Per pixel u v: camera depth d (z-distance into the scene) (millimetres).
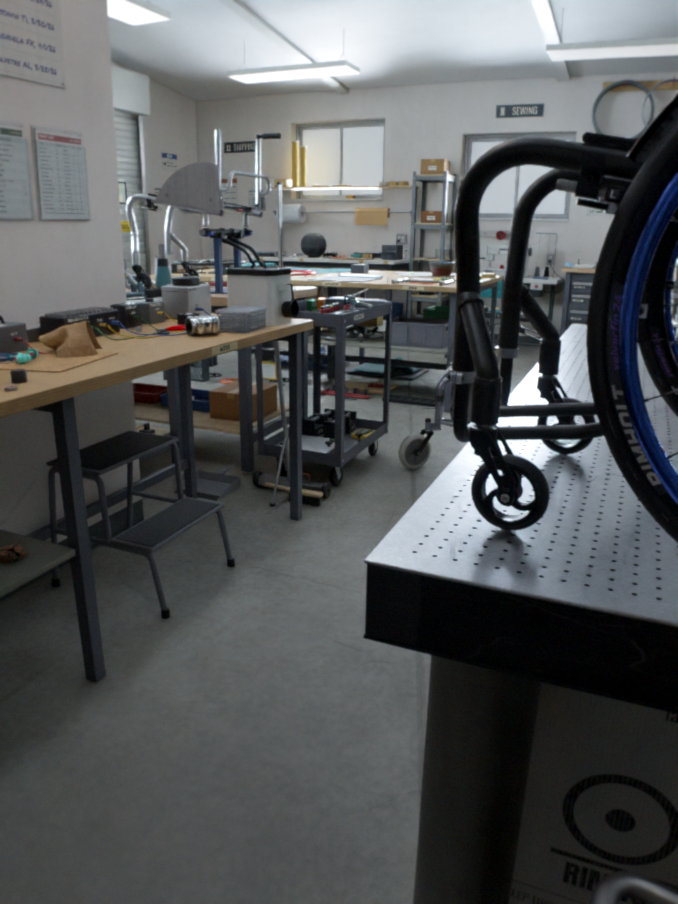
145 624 2185
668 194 634
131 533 2260
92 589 1829
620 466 737
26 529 2367
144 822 1440
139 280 3429
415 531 884
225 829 1429
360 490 3341
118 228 2581
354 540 2804
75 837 1396
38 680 1896
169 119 8085
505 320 1101
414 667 1989
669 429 1360
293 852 1377
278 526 2926
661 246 1065
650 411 1497
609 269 701
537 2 5139
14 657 1996
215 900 1268
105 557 2626
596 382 730
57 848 1368
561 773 1106
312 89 7794
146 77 7334
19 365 1789
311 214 8303
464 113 7282
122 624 2182
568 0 5141
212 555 2658
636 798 1062
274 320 2579
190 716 1771
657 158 658
